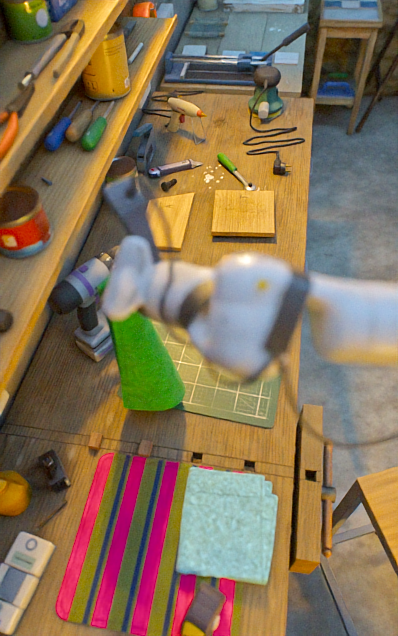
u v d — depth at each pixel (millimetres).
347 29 2667
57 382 1086
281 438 981
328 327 380
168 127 1684
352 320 370
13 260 782
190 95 1839
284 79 1922
